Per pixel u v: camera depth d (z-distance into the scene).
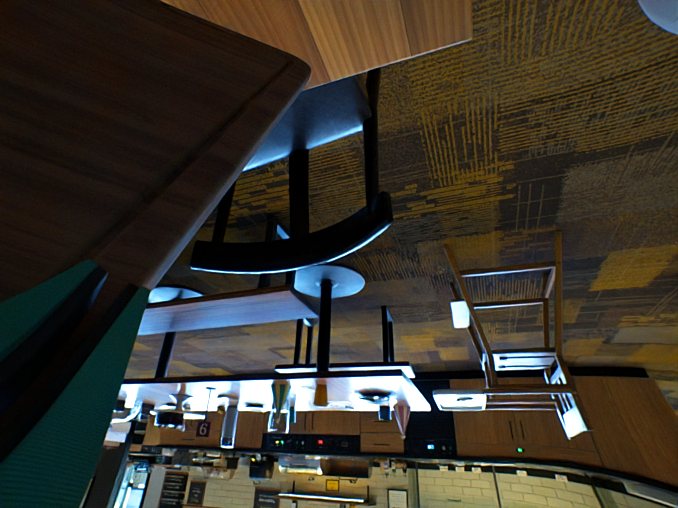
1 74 0.120
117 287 0.076
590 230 1.948
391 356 2.987
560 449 3.688
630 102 1.323
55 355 0.063
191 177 0.112
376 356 4.109
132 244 0.086
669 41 1.178
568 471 4.067
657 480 3.462
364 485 4.820
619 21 1.120
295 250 0.874
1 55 0.128
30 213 0.083
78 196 0.092
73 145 0.106
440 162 1.599
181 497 8.569
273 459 5.110
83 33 0.165
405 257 2.283
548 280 2.121
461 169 1.628
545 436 3.769
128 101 0.134
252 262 0.897
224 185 0.118
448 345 3.646
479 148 1.523
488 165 1.599
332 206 1.894
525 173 1.627
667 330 2.992
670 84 1.282
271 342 3.895
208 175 0.116
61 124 0.111
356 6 0.386
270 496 5.149
